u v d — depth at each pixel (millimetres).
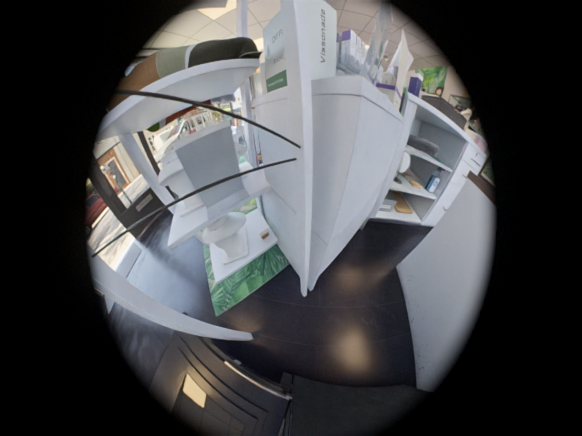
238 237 612
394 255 696
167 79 80
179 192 284
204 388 160
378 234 838
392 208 833
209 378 191
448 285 217
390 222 899
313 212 299
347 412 117
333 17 84
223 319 511
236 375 222
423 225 823
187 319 174
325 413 122
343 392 219
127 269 562
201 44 88
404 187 648
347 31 124
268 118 287
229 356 275
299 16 55
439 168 480
